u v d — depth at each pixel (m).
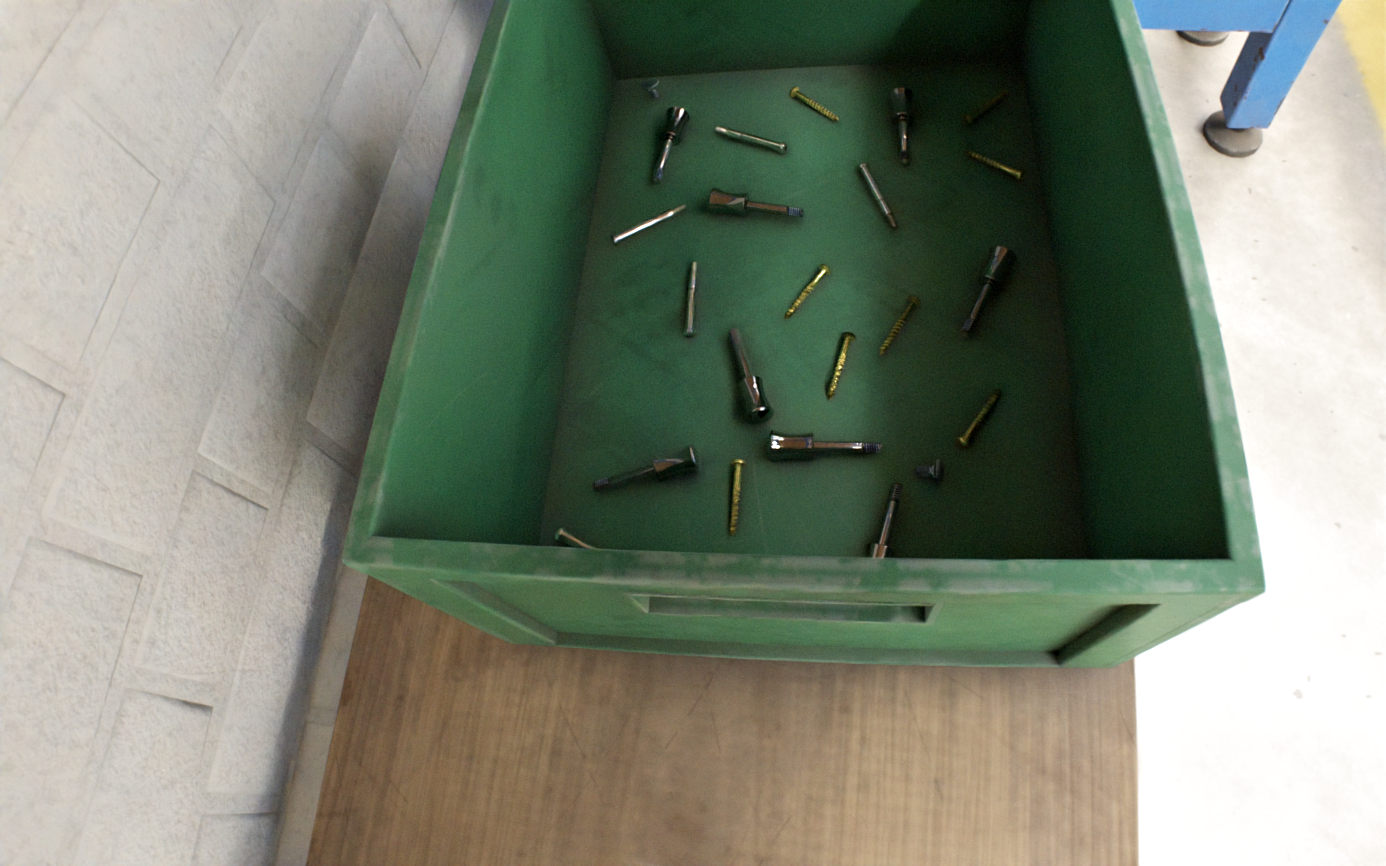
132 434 0.356
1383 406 0.588
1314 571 0.549
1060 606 0.286
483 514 0.376
